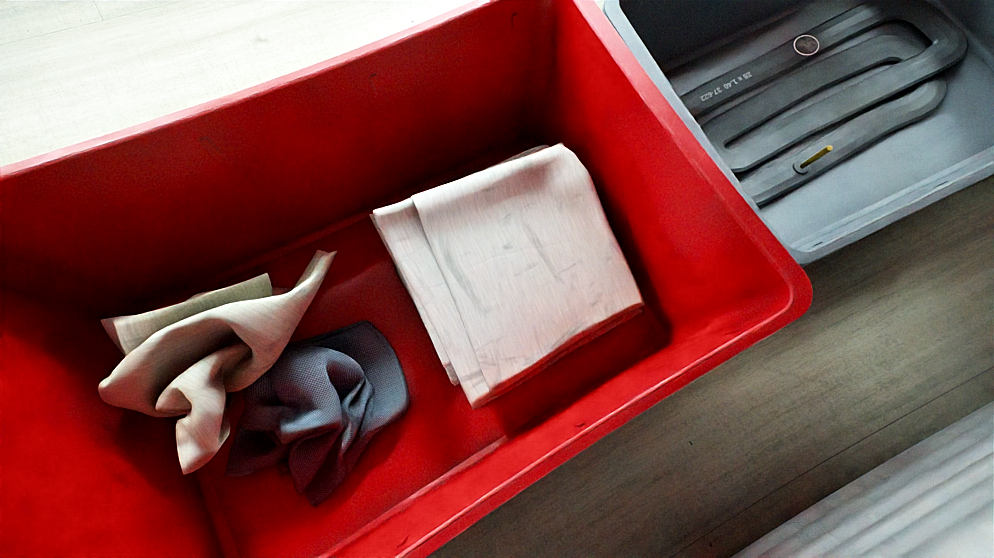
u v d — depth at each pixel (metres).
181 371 0.347
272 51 0.541
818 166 0.522
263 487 0.408
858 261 0.504
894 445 0.451
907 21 0.591
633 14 0.466
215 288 0.456
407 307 0.460
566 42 0.396
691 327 0.418
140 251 0.390
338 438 0.396
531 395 0.441
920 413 0.461
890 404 0.462
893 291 0.495
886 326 0.484
